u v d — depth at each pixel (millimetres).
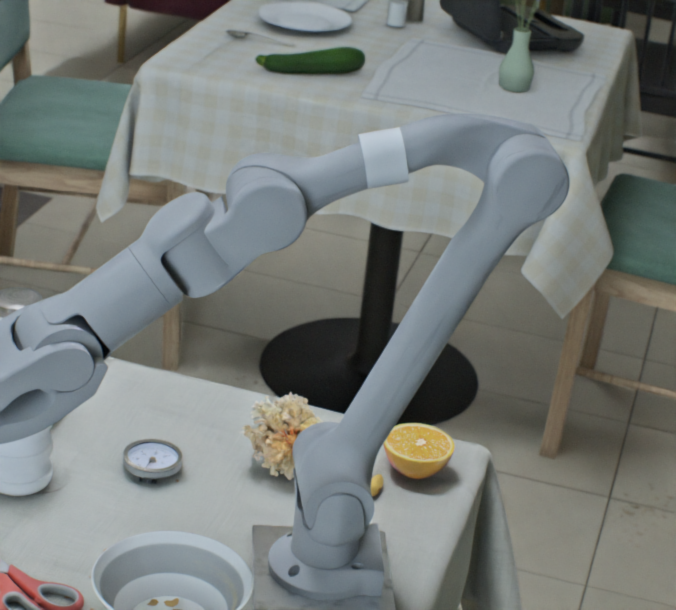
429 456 1674
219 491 1649
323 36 3083
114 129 3268
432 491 1685
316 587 1481
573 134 2716
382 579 1487
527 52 2858
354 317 3660
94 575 1390
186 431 1747
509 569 1793
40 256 3789
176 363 3353
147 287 1316
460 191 2747
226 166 2835
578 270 2731
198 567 1457
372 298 3319
